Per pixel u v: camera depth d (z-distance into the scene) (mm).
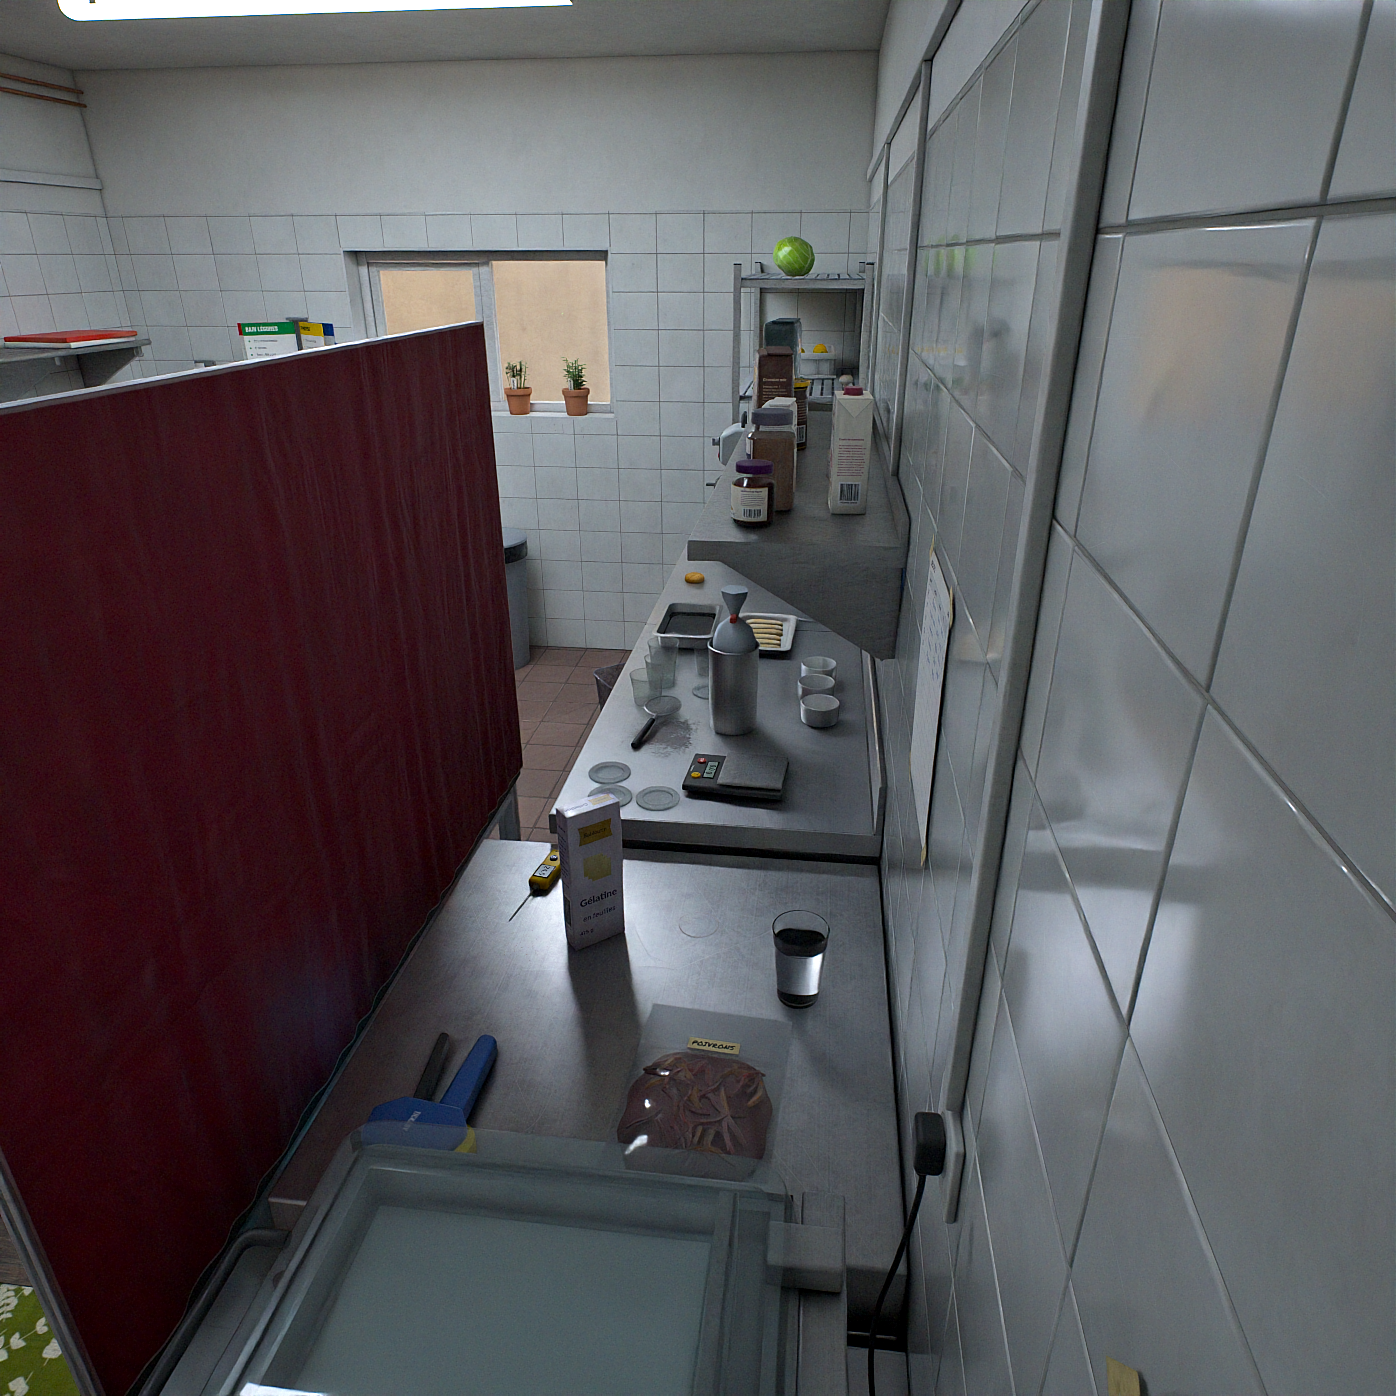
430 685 1747
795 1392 737
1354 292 253
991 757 647
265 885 1249
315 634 1341
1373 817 232
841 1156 1139
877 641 1582
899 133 2208
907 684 1384
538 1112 1199
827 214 3961
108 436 935
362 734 1495
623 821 1733
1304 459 274
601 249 4122
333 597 1383
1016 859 619
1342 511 253
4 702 833
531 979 1419
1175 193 390
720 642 1960
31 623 855
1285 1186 265
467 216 4134
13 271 3848
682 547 4624
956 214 1093
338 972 1449
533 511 4642
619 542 4653
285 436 1239
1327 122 271
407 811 1673
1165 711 372
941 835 964
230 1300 1607
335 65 3958
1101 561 466
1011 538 687
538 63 3866
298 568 1288
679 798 1795
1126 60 467
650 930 1522
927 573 1203
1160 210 407
